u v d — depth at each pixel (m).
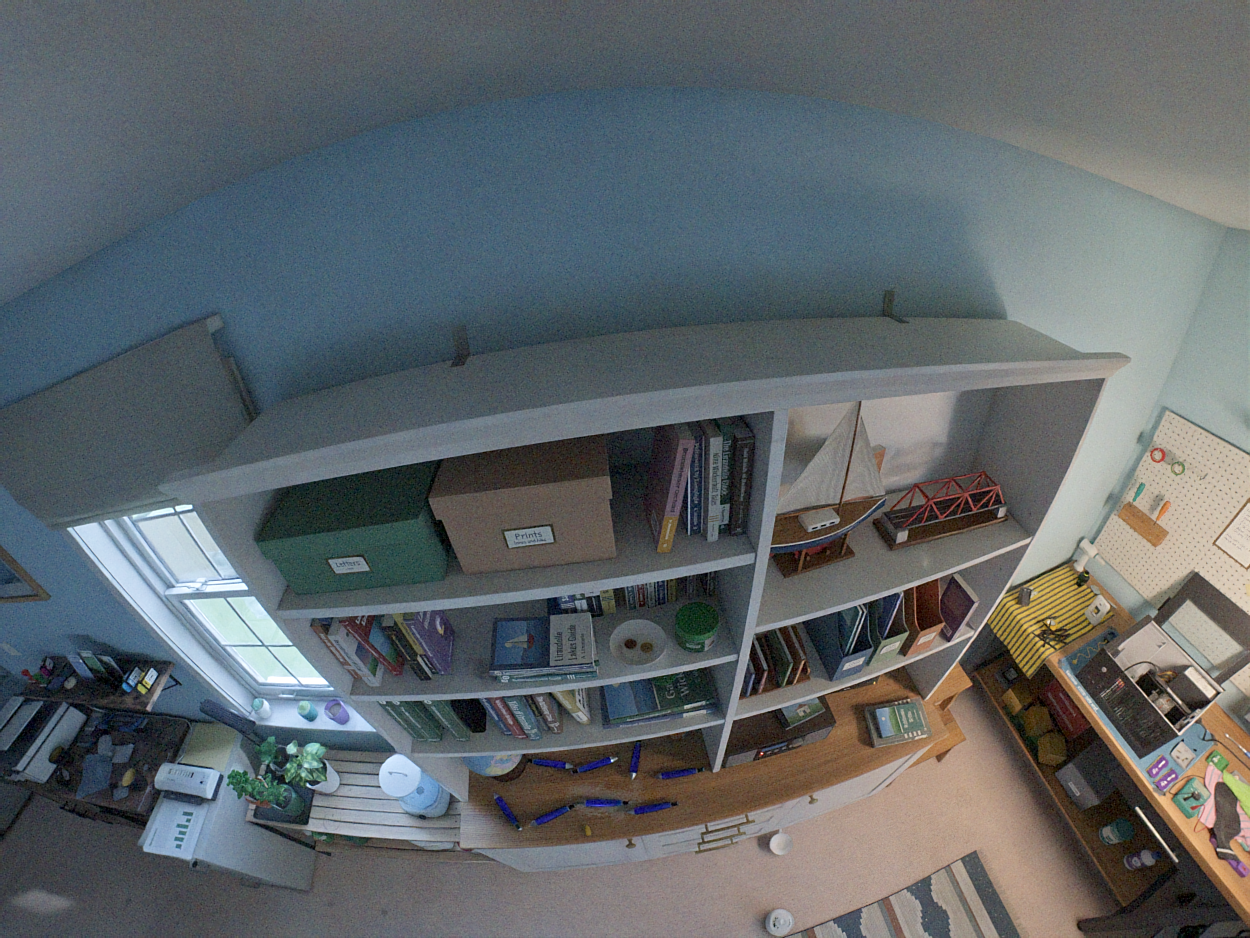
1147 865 0.763
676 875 1.445
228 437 0.655
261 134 0.332
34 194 0.189
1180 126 0.240
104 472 0.619
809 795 1.163
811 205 0.652
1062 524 1.393
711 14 0.265
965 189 0.639
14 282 0.350
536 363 0.639
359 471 0.468
